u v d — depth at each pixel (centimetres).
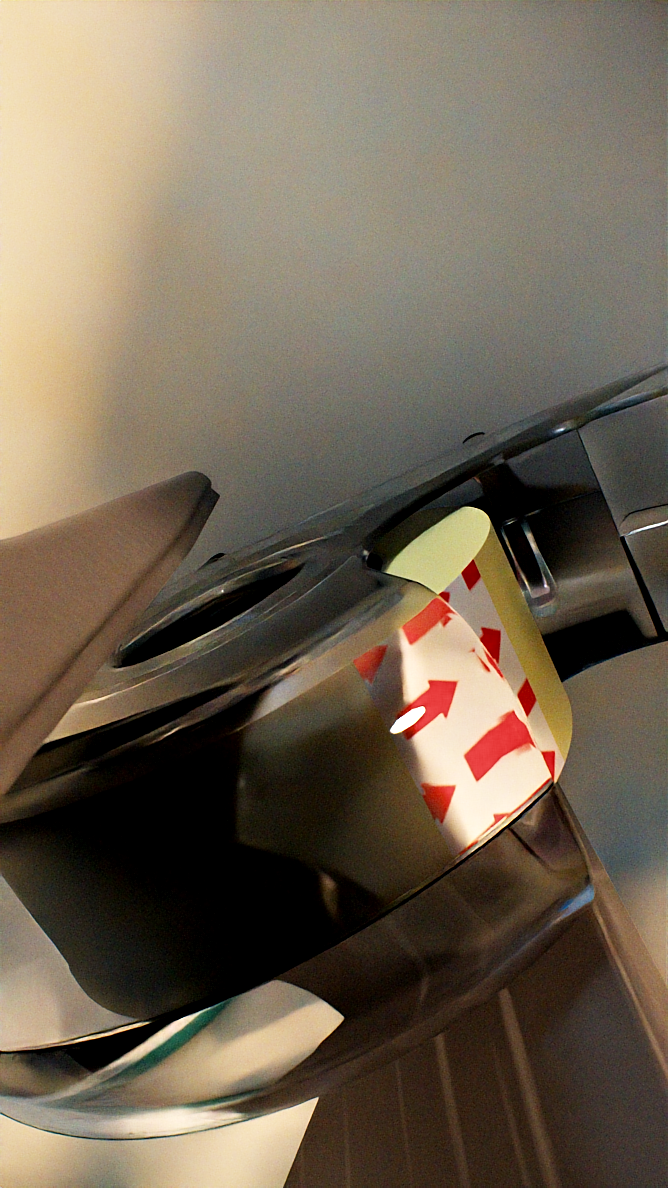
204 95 9.3
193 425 10.8
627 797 11.5
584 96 8.7
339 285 9.8
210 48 9.2
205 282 10.1
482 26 8.6
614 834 11.7
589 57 8.5
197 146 9.6
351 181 9.4
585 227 9.1
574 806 11.7
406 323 9.8
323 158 9.3
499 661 5.8
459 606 5.5
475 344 9.7
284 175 9.5
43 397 11.0
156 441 10.9
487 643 5.7
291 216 9.6
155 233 10.0
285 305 10.0
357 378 10.2
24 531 11.8
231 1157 15.9
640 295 9.2
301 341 10.1
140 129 9.6
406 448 10.3
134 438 11.0
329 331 10.0
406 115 9.0
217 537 11.3
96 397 10.9
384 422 10.3
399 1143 5.3
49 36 9.4
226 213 9.8
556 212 9.1
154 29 9.2
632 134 8.7
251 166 9.5
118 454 11.1
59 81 9.6
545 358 9.7
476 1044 5.3
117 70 9.4
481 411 10.0
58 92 9.6
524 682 6.0
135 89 9.5
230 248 9.9
